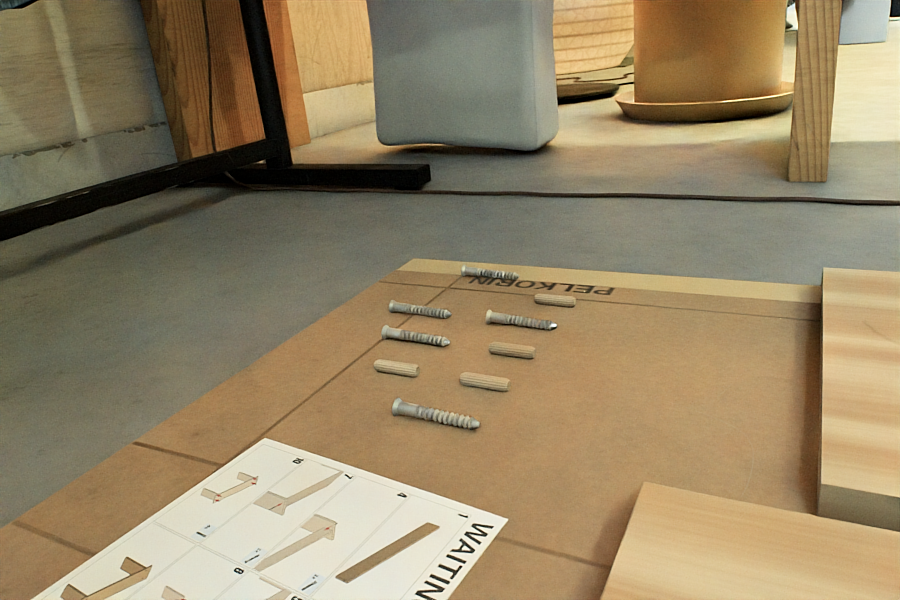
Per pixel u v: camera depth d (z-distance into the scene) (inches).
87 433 15.73
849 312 15.82
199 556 11.28
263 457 13.80
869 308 15.91
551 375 15.81
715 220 26.25
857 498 10.27
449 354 17.33
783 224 25.01
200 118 46.58
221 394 16.54
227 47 48.21
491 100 41.81
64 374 18.86
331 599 10.15
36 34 38.24
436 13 41.56
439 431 14.07
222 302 23.01
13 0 29.14
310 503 12.29
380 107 46.40
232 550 11.34
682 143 41.19
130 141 43.67
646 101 50.91
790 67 76.60
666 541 9.64
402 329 19.08
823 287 17.28
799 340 16.29
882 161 32.44
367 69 66.70
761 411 13.67
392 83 45.34
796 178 30.28
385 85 45.64
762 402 13.97
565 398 14.81
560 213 29.35
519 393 15.19
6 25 36.77
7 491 13.84
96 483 13.55
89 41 41.13
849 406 12.28
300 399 15.92
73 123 40.69
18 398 17.74
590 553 10.54
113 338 20.96
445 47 42.02
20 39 37.49
